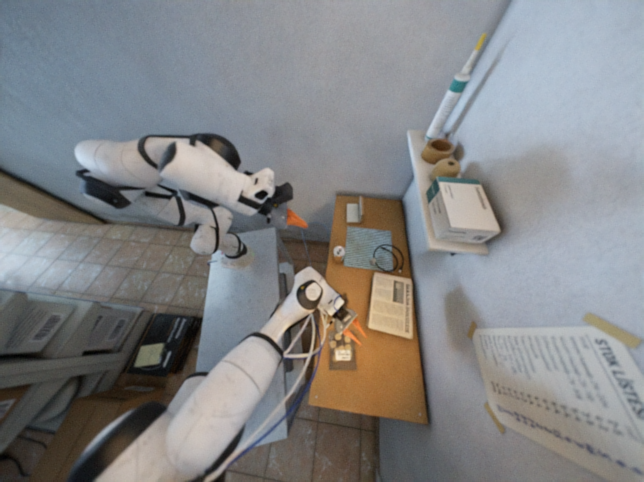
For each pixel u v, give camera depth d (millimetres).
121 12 611
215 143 387
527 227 393
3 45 737
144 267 1932
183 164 295
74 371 1196
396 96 725
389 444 1026
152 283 1841
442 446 589
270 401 765
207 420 244
